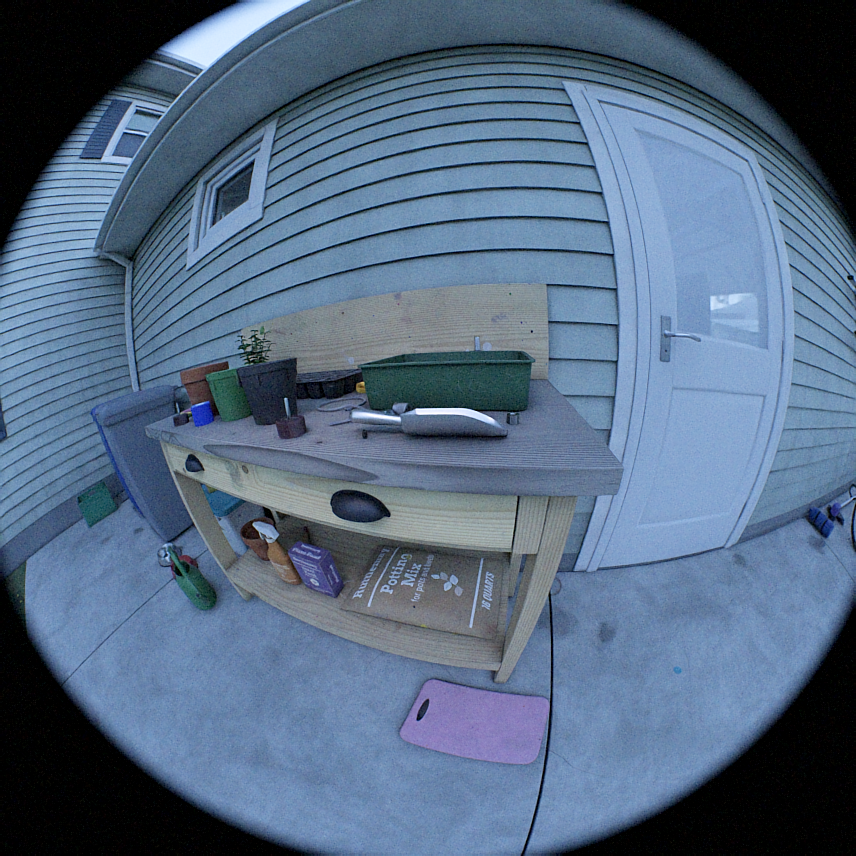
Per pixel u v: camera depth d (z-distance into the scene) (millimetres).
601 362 712
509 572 843
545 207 594
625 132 373
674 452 708
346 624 608
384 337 799
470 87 439
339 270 809
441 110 519
